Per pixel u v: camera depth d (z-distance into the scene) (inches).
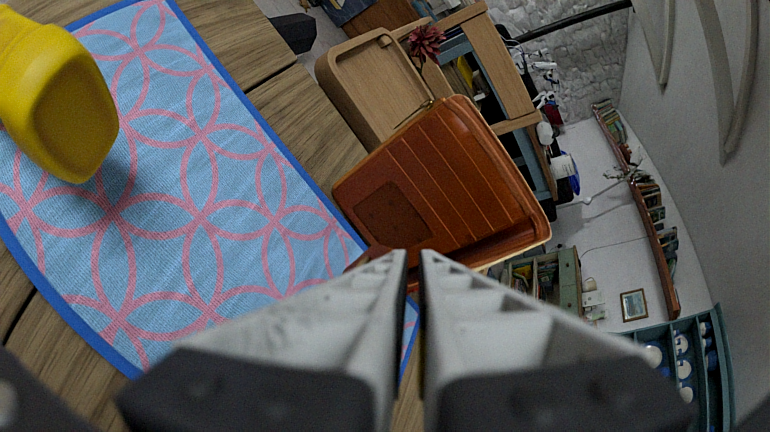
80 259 4.55
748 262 41.98
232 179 8.21
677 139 88.42
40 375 3.03
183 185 6.99
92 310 4.53
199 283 6.82
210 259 7.21
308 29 46.75
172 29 7.07
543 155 68.96
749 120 39.50
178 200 6.82
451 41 75.34
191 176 7.22
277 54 10.61
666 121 96.90
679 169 88.12
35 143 2.16
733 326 43.65
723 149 53.94
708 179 66.70
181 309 6.27
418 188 9.32
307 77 11.67
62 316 3.90
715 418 34.15
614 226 108.24
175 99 7.08
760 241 37.09
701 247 69.70
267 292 8.30
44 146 2.37
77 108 2.80
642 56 111.69
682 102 80.54
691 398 44.77
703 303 60.52
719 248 58.39
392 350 2.08
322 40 61.70
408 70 19.20
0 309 2.60
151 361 5.31
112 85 5.55
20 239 3.35
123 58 5.79
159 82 6.70
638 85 123.17
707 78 58.88
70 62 2.17
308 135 11.07
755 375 26.57
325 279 10.07
